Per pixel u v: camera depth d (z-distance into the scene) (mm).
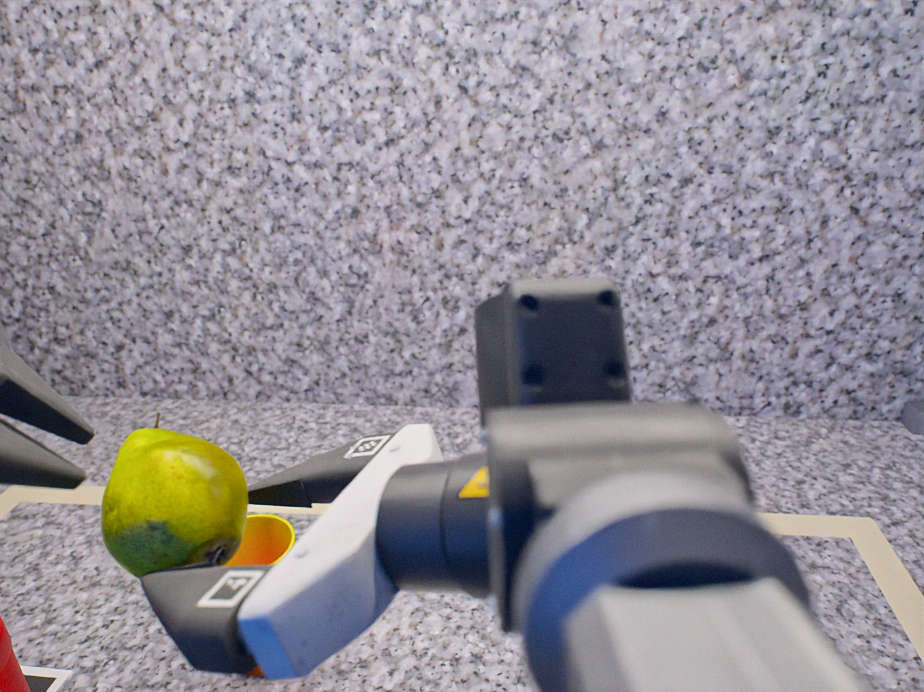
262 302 1010
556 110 846
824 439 928
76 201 978
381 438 339
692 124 834
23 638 654
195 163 933
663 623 105
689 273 912
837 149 825
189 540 298
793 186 849
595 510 122
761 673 93
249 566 261
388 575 252
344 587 236
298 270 981
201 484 306
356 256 961
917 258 867
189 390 1093
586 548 118
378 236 944
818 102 806
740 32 786
